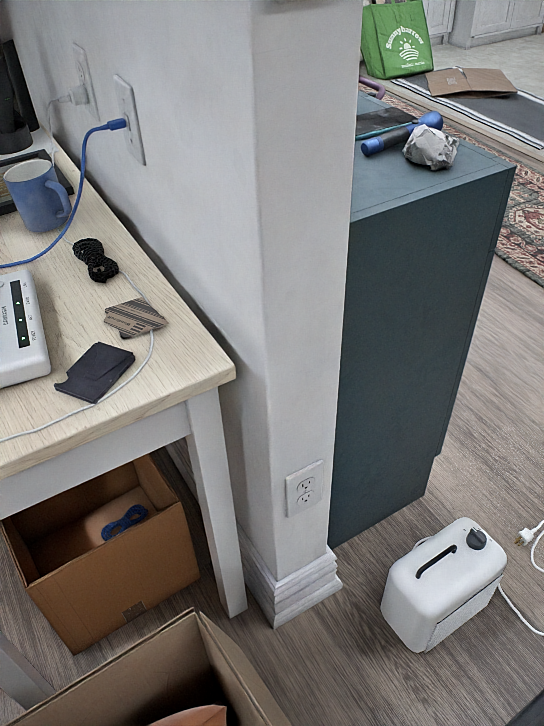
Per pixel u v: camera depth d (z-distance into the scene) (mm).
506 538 1356
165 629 829
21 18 1293
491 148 2876
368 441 1130
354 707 1106
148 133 804
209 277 806
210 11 521
